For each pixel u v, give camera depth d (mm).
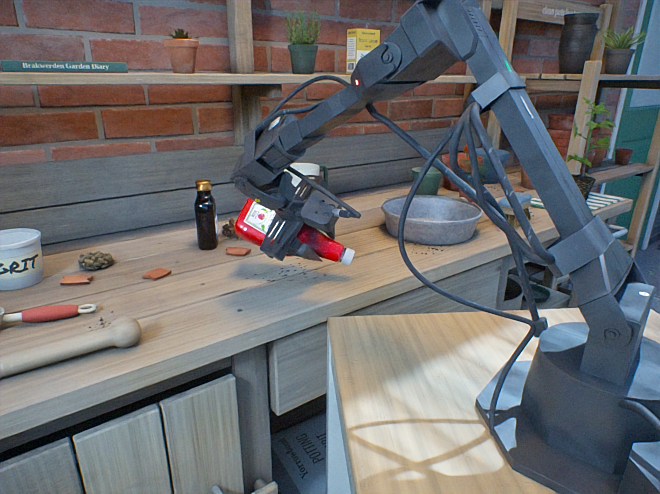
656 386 383
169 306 734
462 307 1023
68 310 686
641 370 403
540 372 429
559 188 395
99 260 855
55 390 539
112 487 626
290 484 1172
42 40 950
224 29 1165
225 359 705
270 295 774
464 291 1009
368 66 445
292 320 717
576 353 426
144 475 652
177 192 1115
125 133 1096
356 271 872
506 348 582
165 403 642
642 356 423
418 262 917
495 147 1852
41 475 562
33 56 949
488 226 1139
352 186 1445
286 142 579
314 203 662
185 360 623
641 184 2096
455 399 490
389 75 440
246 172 642
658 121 1994
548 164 395
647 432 376
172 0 1076
